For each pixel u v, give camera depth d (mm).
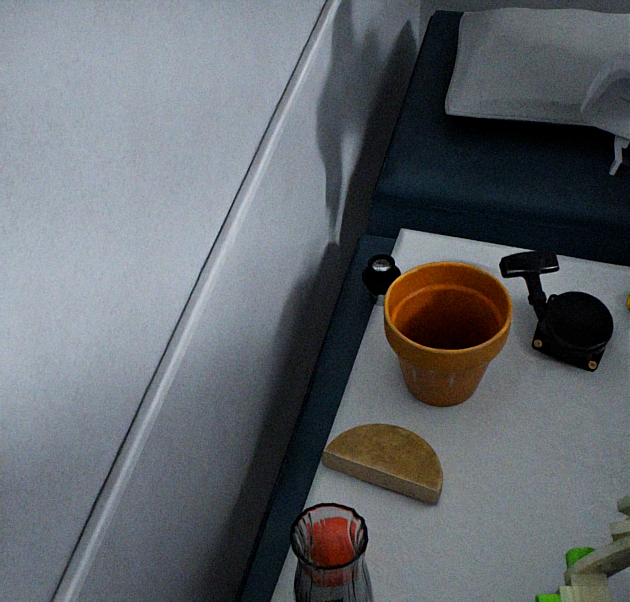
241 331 1040
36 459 626
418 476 1060
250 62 885
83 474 705
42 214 566
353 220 1565
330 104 1240
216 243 884
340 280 1556
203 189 831
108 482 744
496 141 1423
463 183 1376
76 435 679
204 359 932
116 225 671
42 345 601
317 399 1186
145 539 870
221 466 1072
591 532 1024
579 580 896
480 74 1414
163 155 728
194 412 935
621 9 1701
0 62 488
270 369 1205
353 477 1107
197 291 851
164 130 719
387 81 1632
